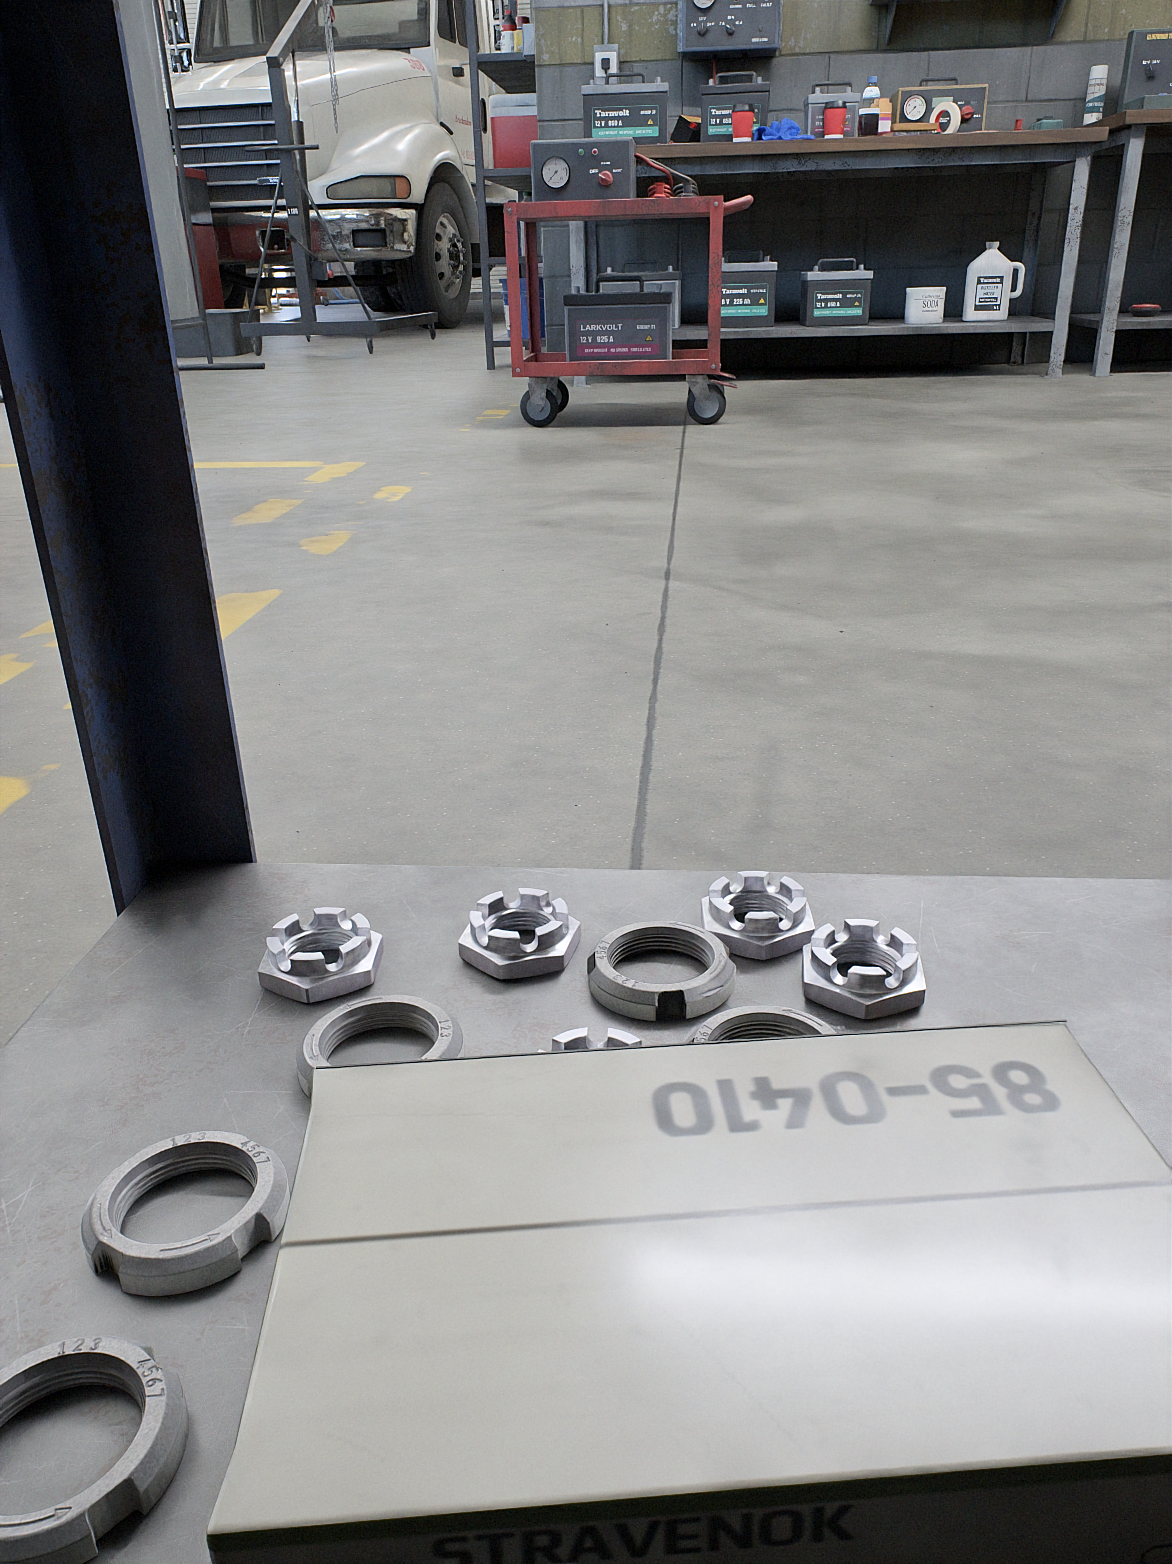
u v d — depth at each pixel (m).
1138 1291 0.256
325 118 8.220
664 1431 0.228
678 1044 0.339
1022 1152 0.296
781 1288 0.259
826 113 4.376
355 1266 0.267
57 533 0.487
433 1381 0.239
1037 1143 0.298
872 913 0.522
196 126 8.280
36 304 0.470
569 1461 0.223
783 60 4.839
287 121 6.328
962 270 5.097
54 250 0.476
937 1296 0.256
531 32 4.890
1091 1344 0.244
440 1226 0.278
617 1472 0.220
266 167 8.273
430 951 0.502
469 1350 0.246
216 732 0.558
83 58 0.447
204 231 8.184
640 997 0.450
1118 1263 0.263
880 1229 0.273
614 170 3.451
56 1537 0.264
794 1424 0.229
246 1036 0.450
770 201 5.051
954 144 4.318
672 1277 0.262
